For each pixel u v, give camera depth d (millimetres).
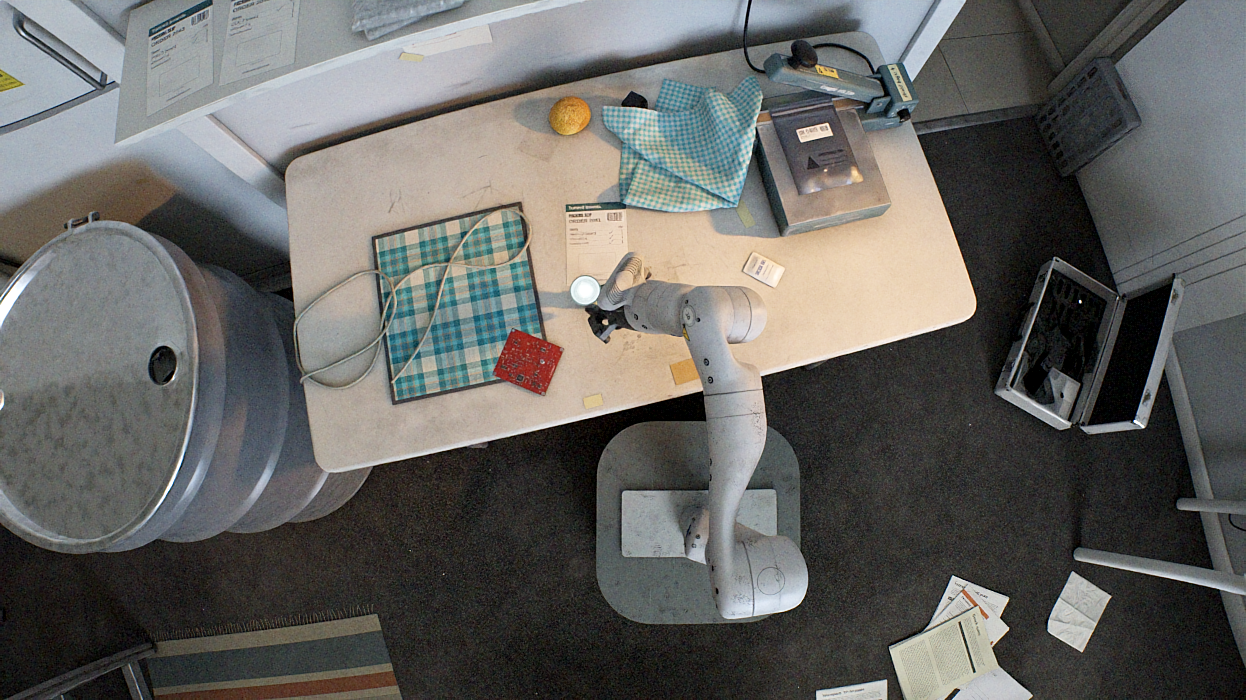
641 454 1460
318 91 1031
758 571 688
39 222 1159
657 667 1628
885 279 1084
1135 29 1478
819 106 1082
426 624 1657
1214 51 1231
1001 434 1743
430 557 1697
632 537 1411
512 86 1191
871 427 1757
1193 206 1421
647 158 1126
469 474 1746
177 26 673
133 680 1471
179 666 1609
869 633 1634
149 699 1482
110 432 941
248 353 1136
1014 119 1959
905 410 1765
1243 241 1281
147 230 1373
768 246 1098
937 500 1708
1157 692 1548
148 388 958
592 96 1164
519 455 1756
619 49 1158
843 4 1149
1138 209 1644
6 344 979
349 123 1154
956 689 1587
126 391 957
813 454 1744
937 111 1964
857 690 1599
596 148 1141
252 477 1167
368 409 1049
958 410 1761
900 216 1108
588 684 1619
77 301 995
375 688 1610
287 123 1089
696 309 733
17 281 984
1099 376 1639
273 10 670
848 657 1621
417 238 1106
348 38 657
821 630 1640
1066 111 1861
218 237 1537
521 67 1139
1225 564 1577
